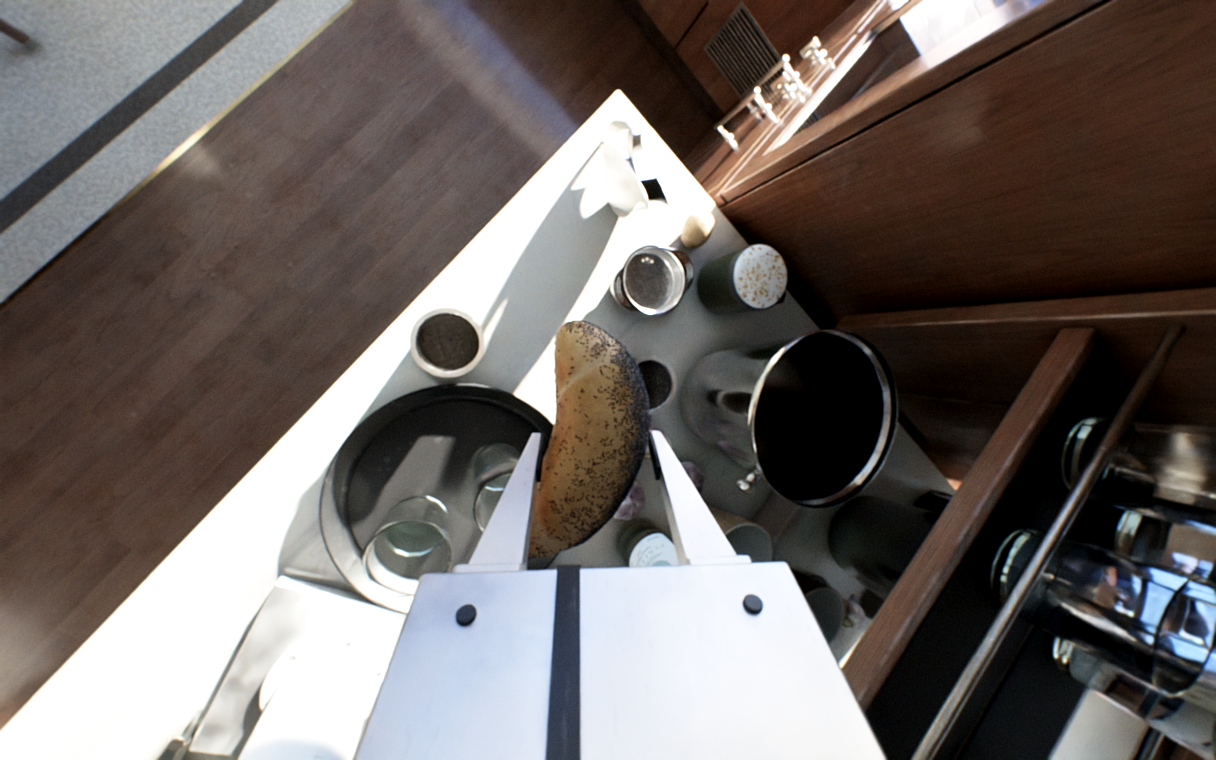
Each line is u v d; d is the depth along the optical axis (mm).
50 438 1097
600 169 567
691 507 194
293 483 485
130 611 448
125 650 450
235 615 478
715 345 647
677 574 139
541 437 242
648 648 118
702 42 1351
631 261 589
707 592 134
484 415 542
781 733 101
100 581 1154
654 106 1537
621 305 563
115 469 1144
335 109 1232
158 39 1097
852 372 520
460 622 122
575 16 1423
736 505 685
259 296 1212
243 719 474
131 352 1134
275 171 1199
